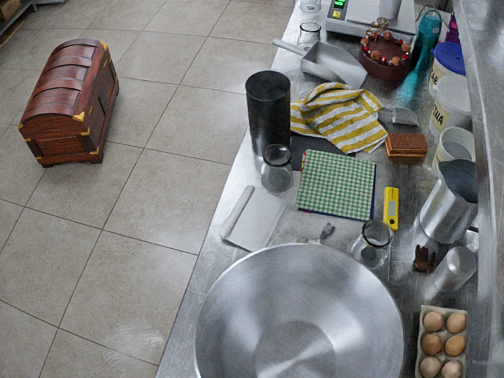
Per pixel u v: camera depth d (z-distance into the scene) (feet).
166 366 2.565
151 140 7.476
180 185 6.909
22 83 8.725
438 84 3.245
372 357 2.369
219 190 6.828
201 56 8.755
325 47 3.994
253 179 3.341
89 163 7.251
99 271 6.100
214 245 3.036
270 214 3.143
